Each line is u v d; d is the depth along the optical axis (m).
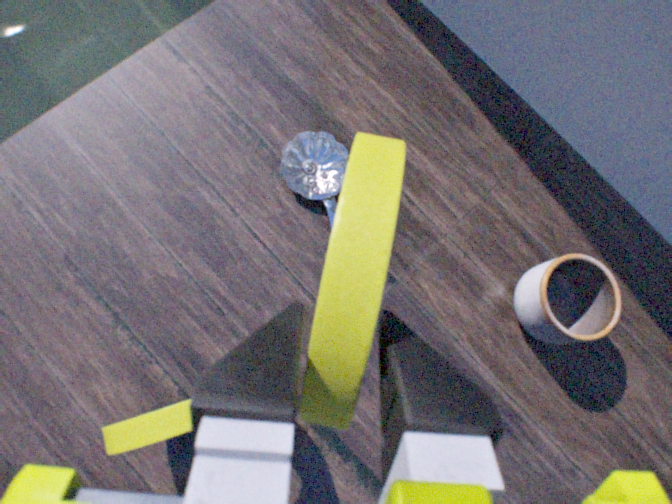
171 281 0.437
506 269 0.485
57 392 0.401
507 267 0.486
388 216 0.145
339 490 0.413
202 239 0.451
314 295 0.452
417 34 0.542
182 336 0.427
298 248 0.461
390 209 0.146
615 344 0.482
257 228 0.460
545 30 0.457
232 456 0.108
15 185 0.439
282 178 0.476
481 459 0.113
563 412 0.457
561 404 0.459
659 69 0.399
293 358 0.133
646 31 0.385
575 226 0.509
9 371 0.400
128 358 0.416
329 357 0.146
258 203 0.467
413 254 0.476
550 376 0.464
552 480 0.440
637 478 0.113
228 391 0.115
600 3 0.398
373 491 0.417
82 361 0.410
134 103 0.475
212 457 0.108
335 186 0.475
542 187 0.515
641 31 0.388
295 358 0.133
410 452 0.112
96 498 0.110
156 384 0.414
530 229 0.500
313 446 0.419
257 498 0.101
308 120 0.496
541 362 0.466
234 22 0.513
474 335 0.464
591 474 0.446
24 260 0.424
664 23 0.370
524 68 0.508
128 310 0.426
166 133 0.471
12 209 0.433
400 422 0.121
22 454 0.386
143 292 0.431
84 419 0.399
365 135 0.177
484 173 0.509
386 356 0.148
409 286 0.467
